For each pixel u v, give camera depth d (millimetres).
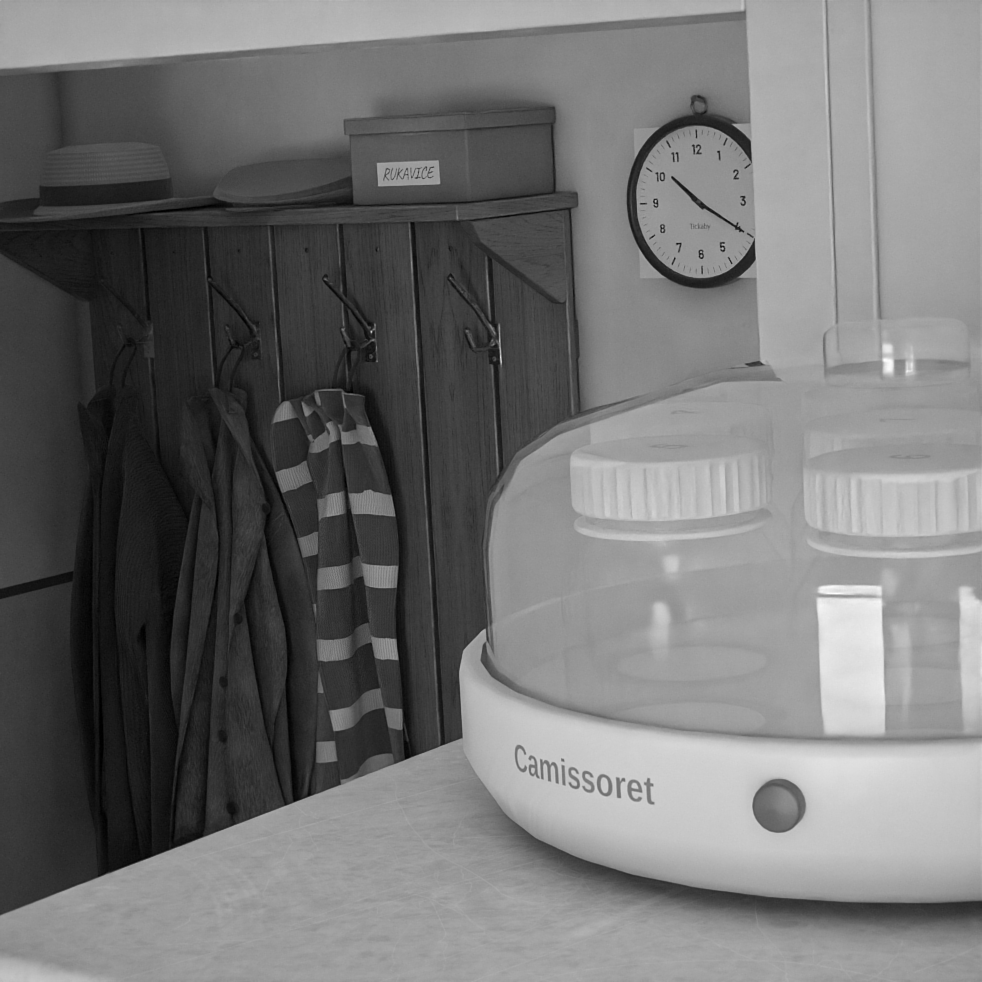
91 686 3916
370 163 3330
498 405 3516
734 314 3294
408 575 3647
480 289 3494
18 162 3911
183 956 609
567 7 1277
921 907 614
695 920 614
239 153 3765
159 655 3792
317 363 3692
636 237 3327
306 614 3742
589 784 628
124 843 3888
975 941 588
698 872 617
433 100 3535
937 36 1163
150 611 3781
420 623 3647
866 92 1185
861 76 1185
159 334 3874
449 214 3211
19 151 3911
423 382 3592
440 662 3634
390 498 3541
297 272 3689
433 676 3647
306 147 3686
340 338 3658
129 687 3835
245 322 3735
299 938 618
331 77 3639
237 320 3773
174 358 3862
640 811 618
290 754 3814
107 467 3820
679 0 1238
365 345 3609
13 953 619
